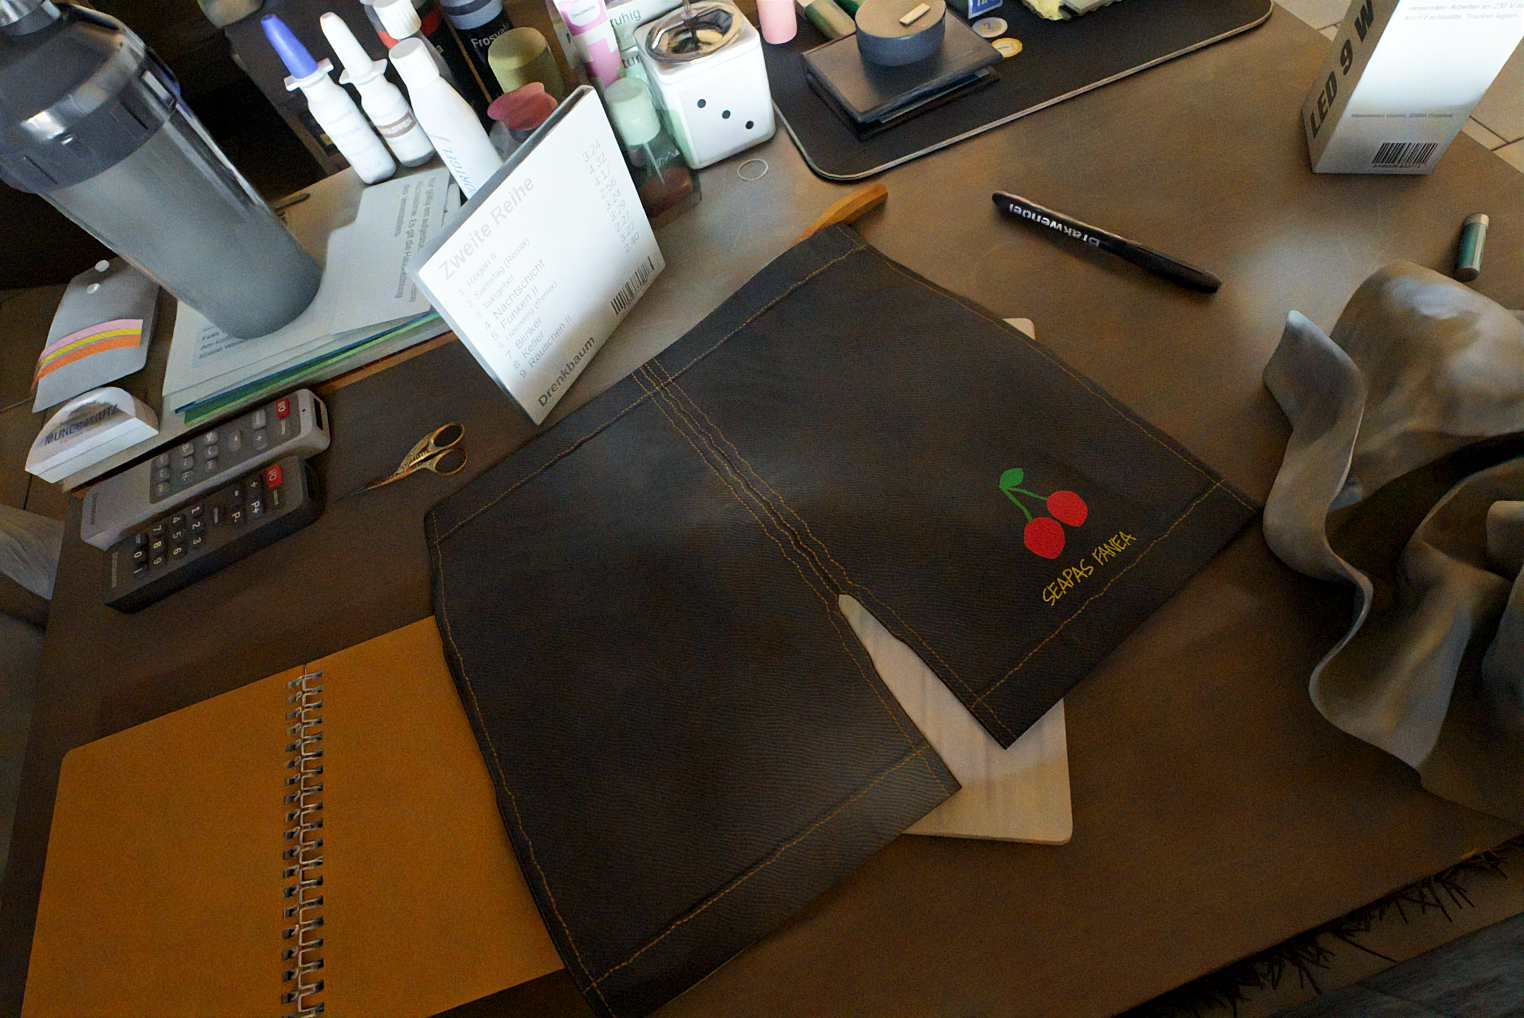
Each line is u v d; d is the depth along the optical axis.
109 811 0.358
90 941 0.329
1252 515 0.341
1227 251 0.418
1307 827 0.283
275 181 1.465
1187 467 0.357
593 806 0.318
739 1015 0.286
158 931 0.327
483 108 0.554
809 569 0.355
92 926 0.332
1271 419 0.365
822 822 0.308
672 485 0.393
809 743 0.323
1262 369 0.379
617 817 0.316
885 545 0.352
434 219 0.516
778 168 0.519
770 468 0.390
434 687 0.361
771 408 0.411
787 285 0.445
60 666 0.423
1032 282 0.432
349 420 0.475
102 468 0.473
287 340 0.485
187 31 1.323
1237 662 0.315
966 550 0.344
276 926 0.320
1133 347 0.399
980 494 0.357
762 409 0.412
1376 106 0.393
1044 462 0.365
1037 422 0.378
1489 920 0.607
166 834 0.348
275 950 0.316
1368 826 0.279
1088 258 0.433
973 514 0.351
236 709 0.375
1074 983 0.273
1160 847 0.288
